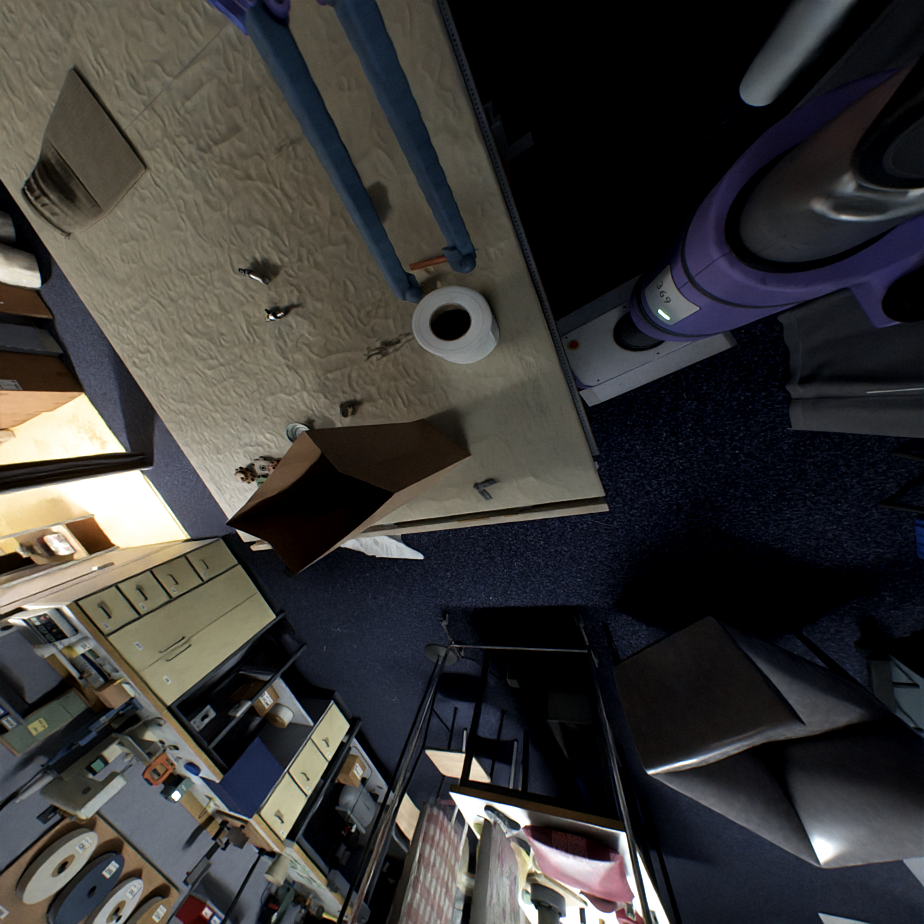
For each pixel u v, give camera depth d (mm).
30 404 2196
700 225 393
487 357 589
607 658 1756
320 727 2439
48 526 2578
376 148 521
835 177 272
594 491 622
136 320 808
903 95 201
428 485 561
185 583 1962
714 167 965
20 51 638
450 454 615
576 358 1054
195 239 676
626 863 1121
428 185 331
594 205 1078
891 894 1774
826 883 1886
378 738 2815
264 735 2452
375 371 665
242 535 1005
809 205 289
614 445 1340
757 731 841
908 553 1175
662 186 1013
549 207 1116
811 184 286
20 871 1439
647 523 1419
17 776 1523
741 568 1371
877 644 1310
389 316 615
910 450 1069
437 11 442
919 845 821
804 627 1383
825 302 875
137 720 1747
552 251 1159
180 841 1931
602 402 1293
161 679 1716
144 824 1827
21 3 603
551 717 1782
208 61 546
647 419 1268
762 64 810
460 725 2385
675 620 1552
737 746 864
